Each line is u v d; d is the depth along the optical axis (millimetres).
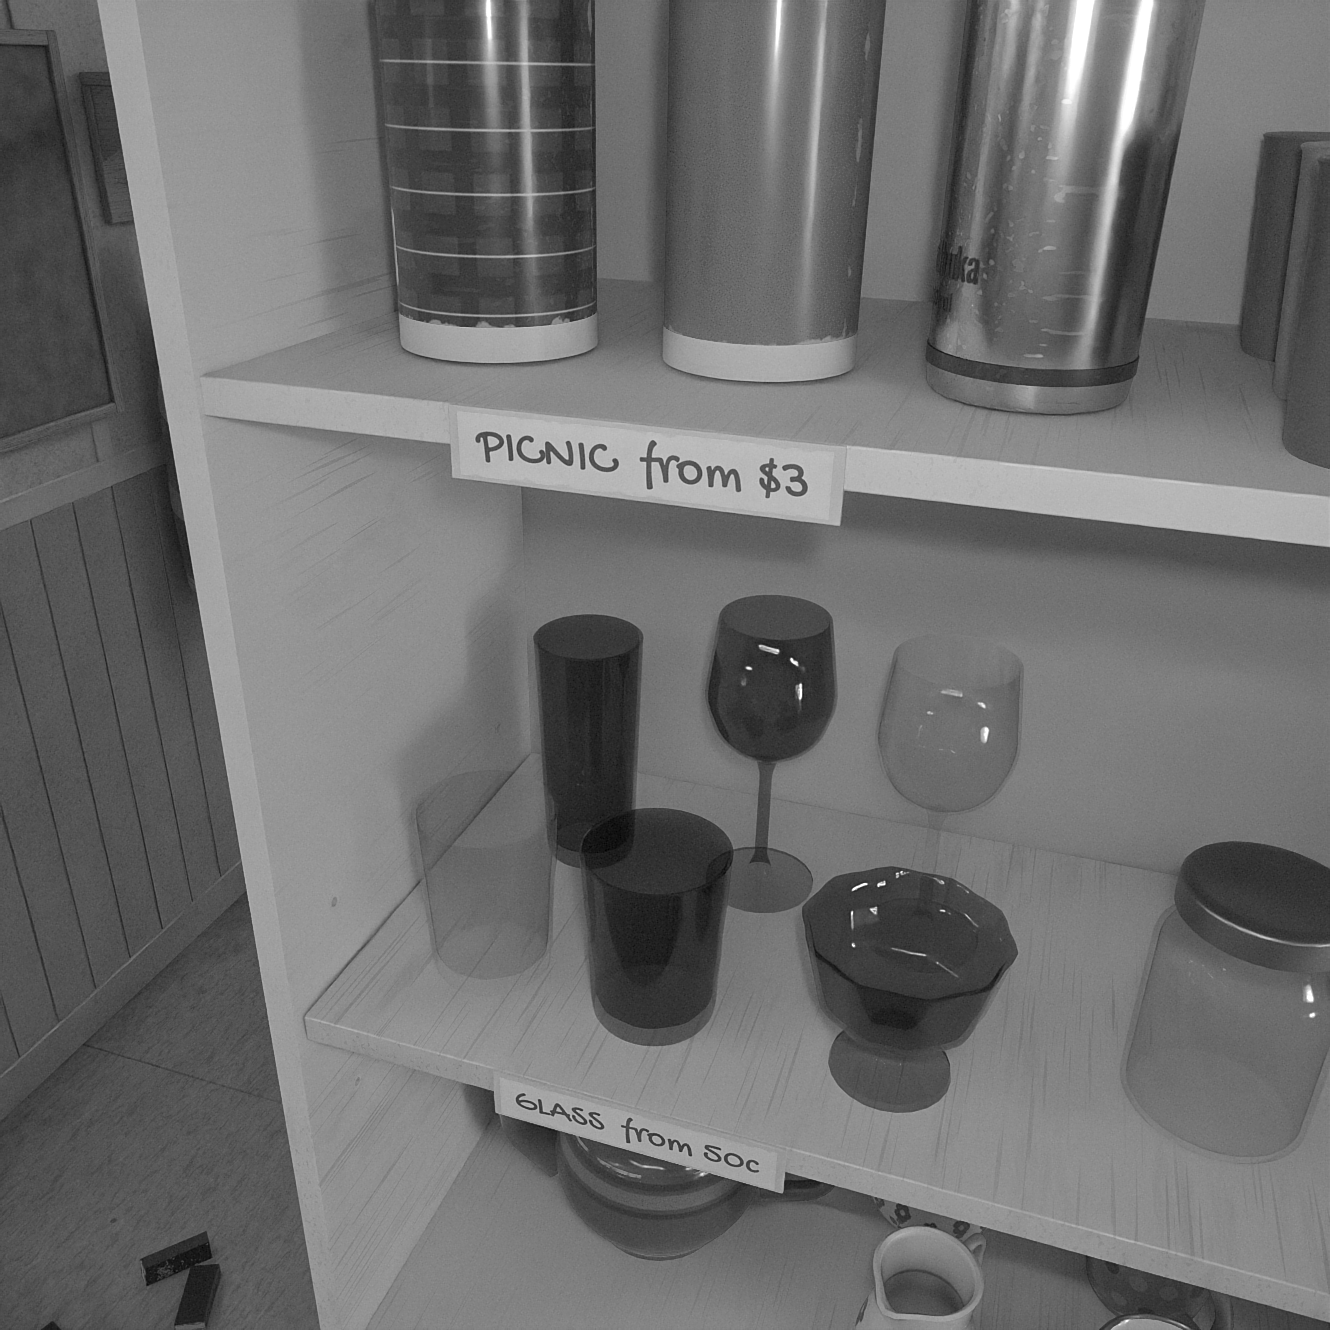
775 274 461
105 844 2405
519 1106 603
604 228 700
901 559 727
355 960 670
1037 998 653
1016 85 403
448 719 741
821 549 741
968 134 424
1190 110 585
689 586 780
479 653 768
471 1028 625
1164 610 690
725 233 458
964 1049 618
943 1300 745
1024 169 410
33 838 2222
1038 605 712
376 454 614
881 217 650
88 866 2370
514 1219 839
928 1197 545
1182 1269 516
